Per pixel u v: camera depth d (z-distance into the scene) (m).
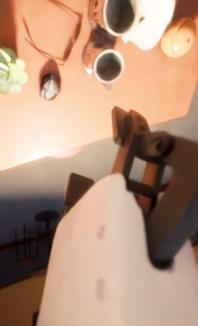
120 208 0.059
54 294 0.068
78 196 0.161
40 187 2.471
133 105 0.655
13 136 0.587
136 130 0.092
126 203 0.061
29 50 0.411
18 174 2.134
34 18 0.368
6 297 2.897
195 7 0.456
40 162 2.106
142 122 0.105
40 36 0.396
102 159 2.439
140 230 0.055
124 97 0.616
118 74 0.429
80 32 0.417
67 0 0.363
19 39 0.387
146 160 0.090
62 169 2.331
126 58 0.507
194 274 0.055
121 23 0.398
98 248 0.054
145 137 0.078
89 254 0.057
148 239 0.054
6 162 0.662
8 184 2.210
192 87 0.672
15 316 2.706
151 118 0.736
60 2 0.362
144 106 0.675
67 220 0.103
